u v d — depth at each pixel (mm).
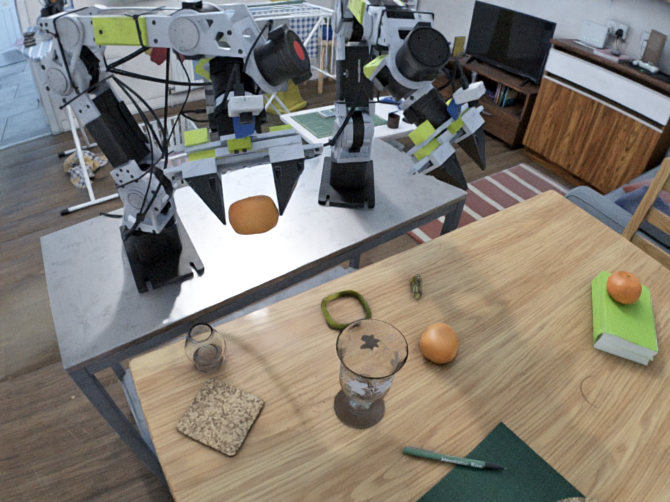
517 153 2838
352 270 1514
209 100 2043
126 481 1070
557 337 659
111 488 1046
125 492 1044
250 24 487
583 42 2283
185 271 711
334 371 602
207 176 480
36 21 2147
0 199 2157
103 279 697
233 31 440
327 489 467
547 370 608
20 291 1613
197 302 670
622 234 1119
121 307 651
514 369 610
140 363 590
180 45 456
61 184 2292
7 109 3321
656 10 1887
